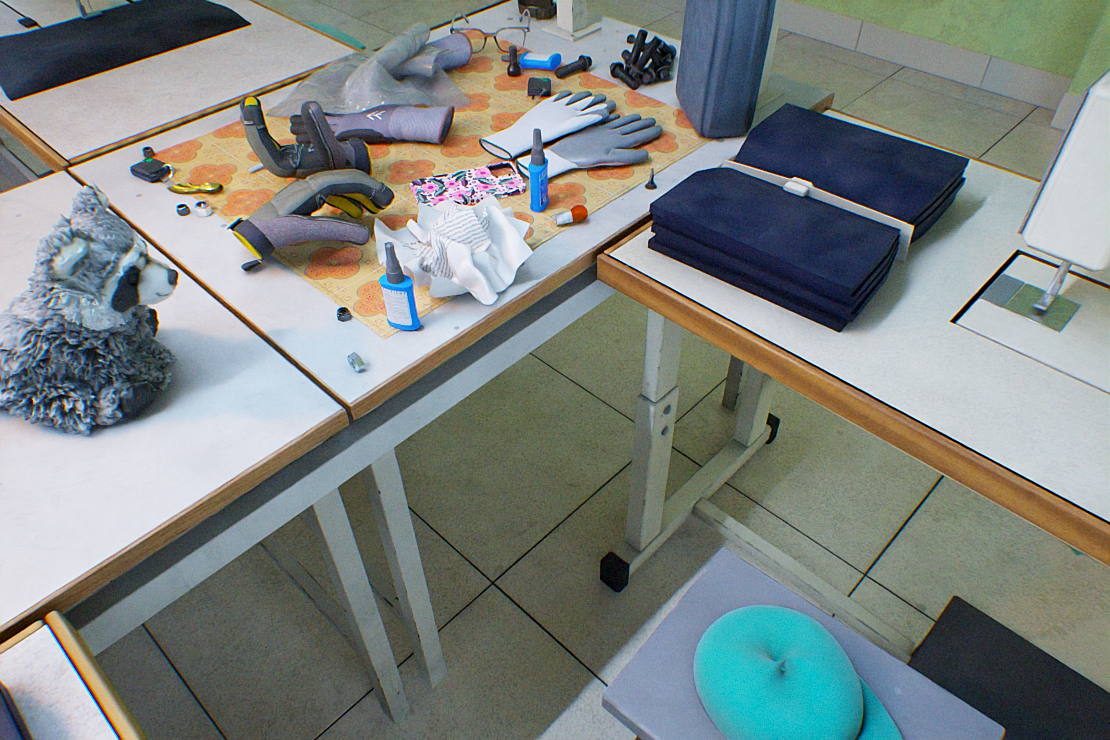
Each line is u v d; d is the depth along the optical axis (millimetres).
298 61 1436
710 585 1009
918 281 959
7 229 1068
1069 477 748
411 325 904
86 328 755
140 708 1366
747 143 1088
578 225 1055
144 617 769
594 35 1499
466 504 1657
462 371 949
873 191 1001
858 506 1638
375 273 986
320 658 1424
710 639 925
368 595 1088
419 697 1370
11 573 693
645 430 1267
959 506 1635
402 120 1198
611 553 1491
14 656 639
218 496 756
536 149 1023
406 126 1191
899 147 1059
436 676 1365
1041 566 1534
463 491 1681
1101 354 865
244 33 1530
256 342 900
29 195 1128
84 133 1255
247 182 1143
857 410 835
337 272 989
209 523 799
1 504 746
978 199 1083
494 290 952
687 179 1014
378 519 1059
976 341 882
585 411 1839
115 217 758
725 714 863
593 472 1711
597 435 1786
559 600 1497
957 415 805
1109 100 728
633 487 1385
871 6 3084
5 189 2179
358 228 962
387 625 1466
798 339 890
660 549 1572
